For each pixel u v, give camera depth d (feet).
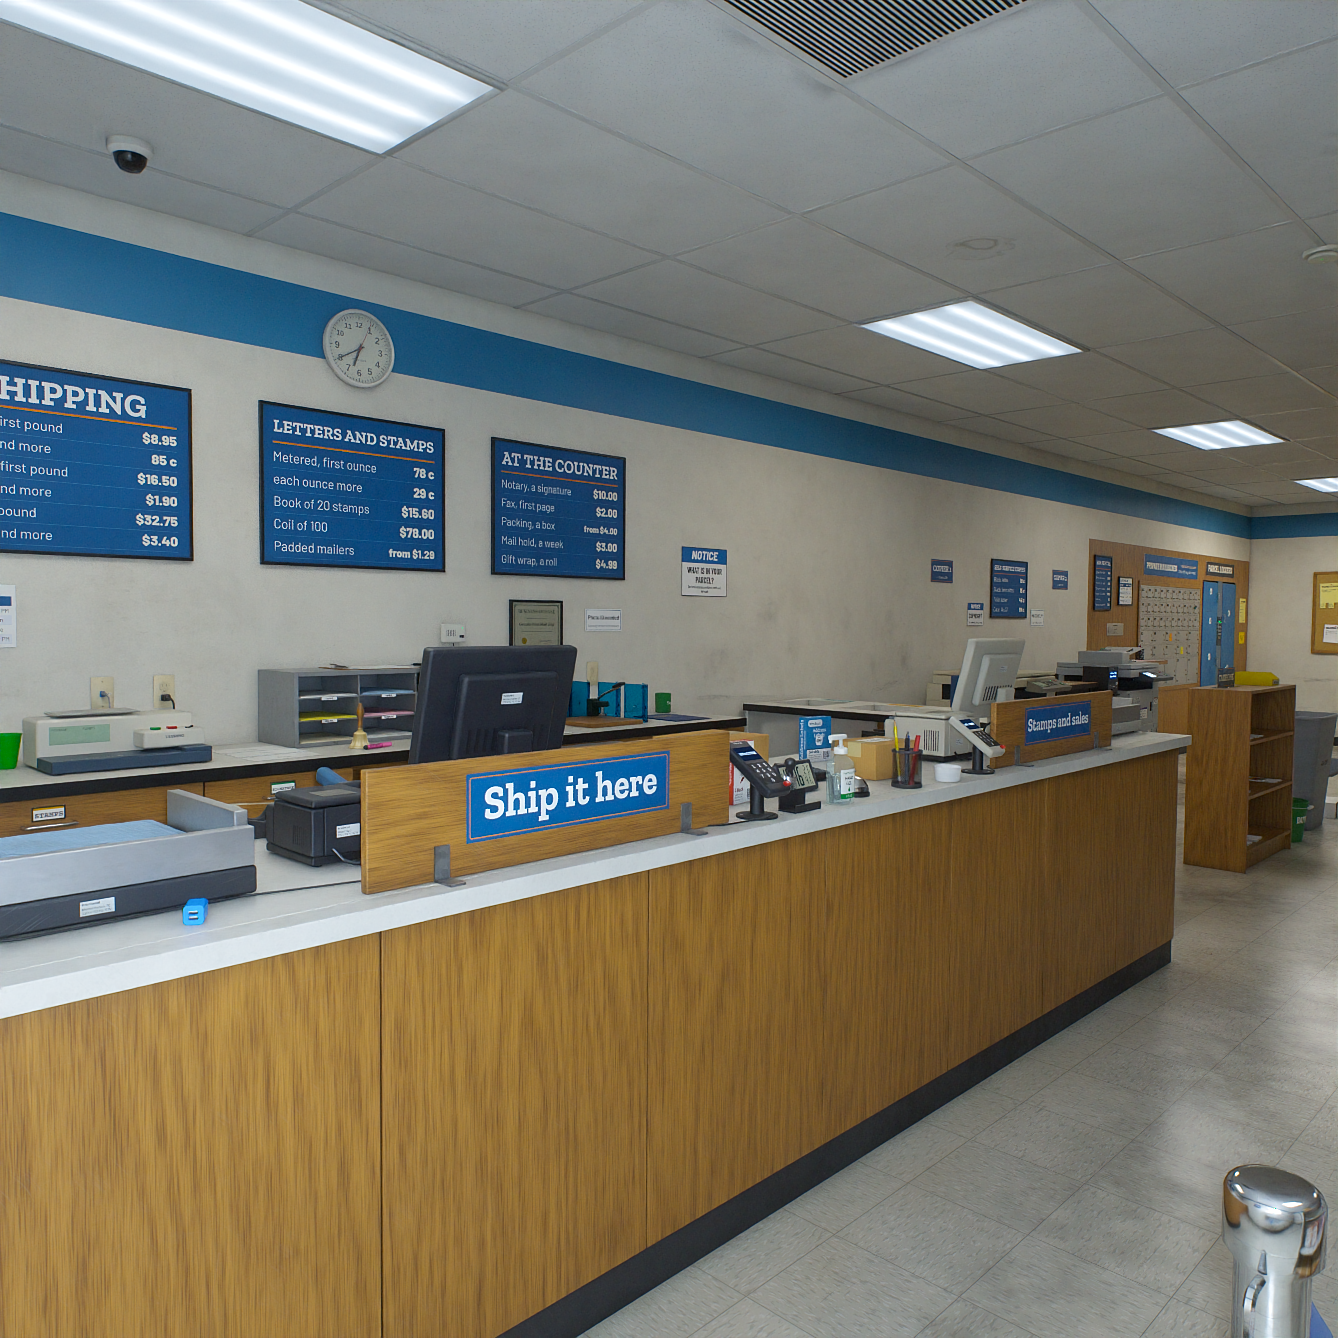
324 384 13.360
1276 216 11.761
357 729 12.764
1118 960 12.555
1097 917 12.062
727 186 11.035
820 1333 6.613
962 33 8.102
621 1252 6.777
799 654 20.607
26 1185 4.315
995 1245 7.560
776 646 20.085
